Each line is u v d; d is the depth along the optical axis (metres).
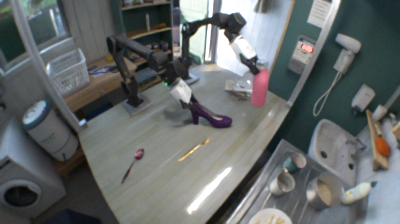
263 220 0.457
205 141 0.739
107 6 1.064
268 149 1.733
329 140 0.988
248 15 1.967
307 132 1.248
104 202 1.105
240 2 1.924
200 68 1.266
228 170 0.640
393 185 0.306
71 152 1.121
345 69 0.769
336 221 0.433
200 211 0.503
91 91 1.009
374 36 0.535
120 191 0.513
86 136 0.673
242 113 0.911
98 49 1.241
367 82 0.695
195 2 2.317
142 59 1.515
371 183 0.372
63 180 1.131
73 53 1.028
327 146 0.960
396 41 0.428
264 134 0.805
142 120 0.801
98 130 0.713
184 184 0.577
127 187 0.532
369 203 0.393
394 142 0.425
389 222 0.220
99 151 0.626
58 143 0.962
